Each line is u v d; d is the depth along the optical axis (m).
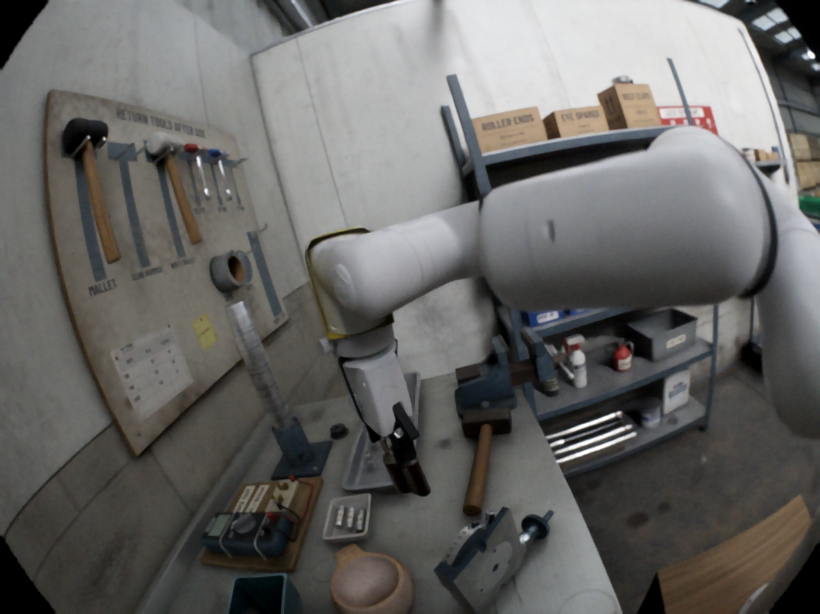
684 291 0.135
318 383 1.454
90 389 0.422
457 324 1.691
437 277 0.339
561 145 1.104
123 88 0.556
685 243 0.122
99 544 0.302
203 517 0.562
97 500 0.348
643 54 1.297
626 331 1.673
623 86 1.087
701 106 1.325
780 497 0.704
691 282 0.128
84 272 0.443
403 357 1.741
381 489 0.615
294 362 1.288
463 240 0.343
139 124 0.614
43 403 0.308
